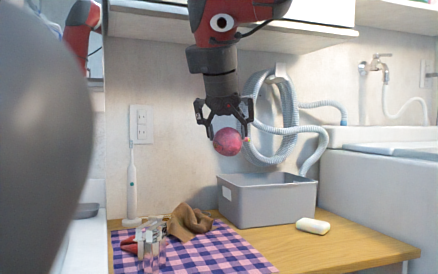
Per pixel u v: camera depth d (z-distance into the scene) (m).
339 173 1.002
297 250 0.718
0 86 0.077
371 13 1.060
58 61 0.102
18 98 0.079
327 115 1.177
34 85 0.086
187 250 0.704
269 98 1.088
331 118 1.185
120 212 0.944
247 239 0.778
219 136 0.721
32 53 0.091
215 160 1.036
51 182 0.086
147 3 0.679
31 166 0.079
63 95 0.096
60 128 0.091
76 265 0.548
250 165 1.083
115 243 0.744
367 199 0.899
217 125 1.029
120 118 0.923
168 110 0.970
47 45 0.101
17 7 0.110
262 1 0.536
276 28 0.806
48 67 0.095
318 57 1.144
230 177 1.014
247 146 0.986
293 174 1.033
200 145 1.014
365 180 0.904
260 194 0.850
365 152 0.949
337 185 1.012
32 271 0.083
